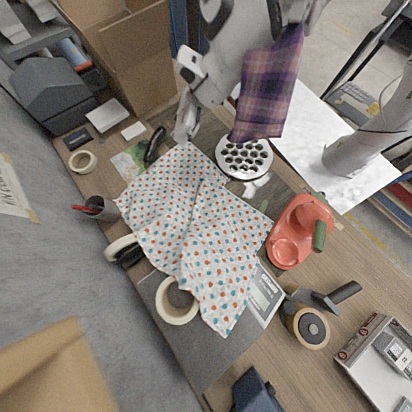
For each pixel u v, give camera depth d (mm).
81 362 70
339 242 523
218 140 650
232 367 430
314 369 426
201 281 392
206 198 564
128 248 434
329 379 419
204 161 617
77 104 621
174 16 1459
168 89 688
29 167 432
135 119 692
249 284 421
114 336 318
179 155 627
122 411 243
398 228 1367
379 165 647
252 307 399
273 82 265
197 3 1353
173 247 466
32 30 847
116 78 548
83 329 273
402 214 1262
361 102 1470
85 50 646
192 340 364
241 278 422
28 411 62
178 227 491
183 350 358
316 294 458
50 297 259
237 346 359
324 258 509
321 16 2281
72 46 1214
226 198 569
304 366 428
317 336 400
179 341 363
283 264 483
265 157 624
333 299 437
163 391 336
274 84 267
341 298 436
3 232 261
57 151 650
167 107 709
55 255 321
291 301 426
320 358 433
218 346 359
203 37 1656
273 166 611
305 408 403
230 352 356
